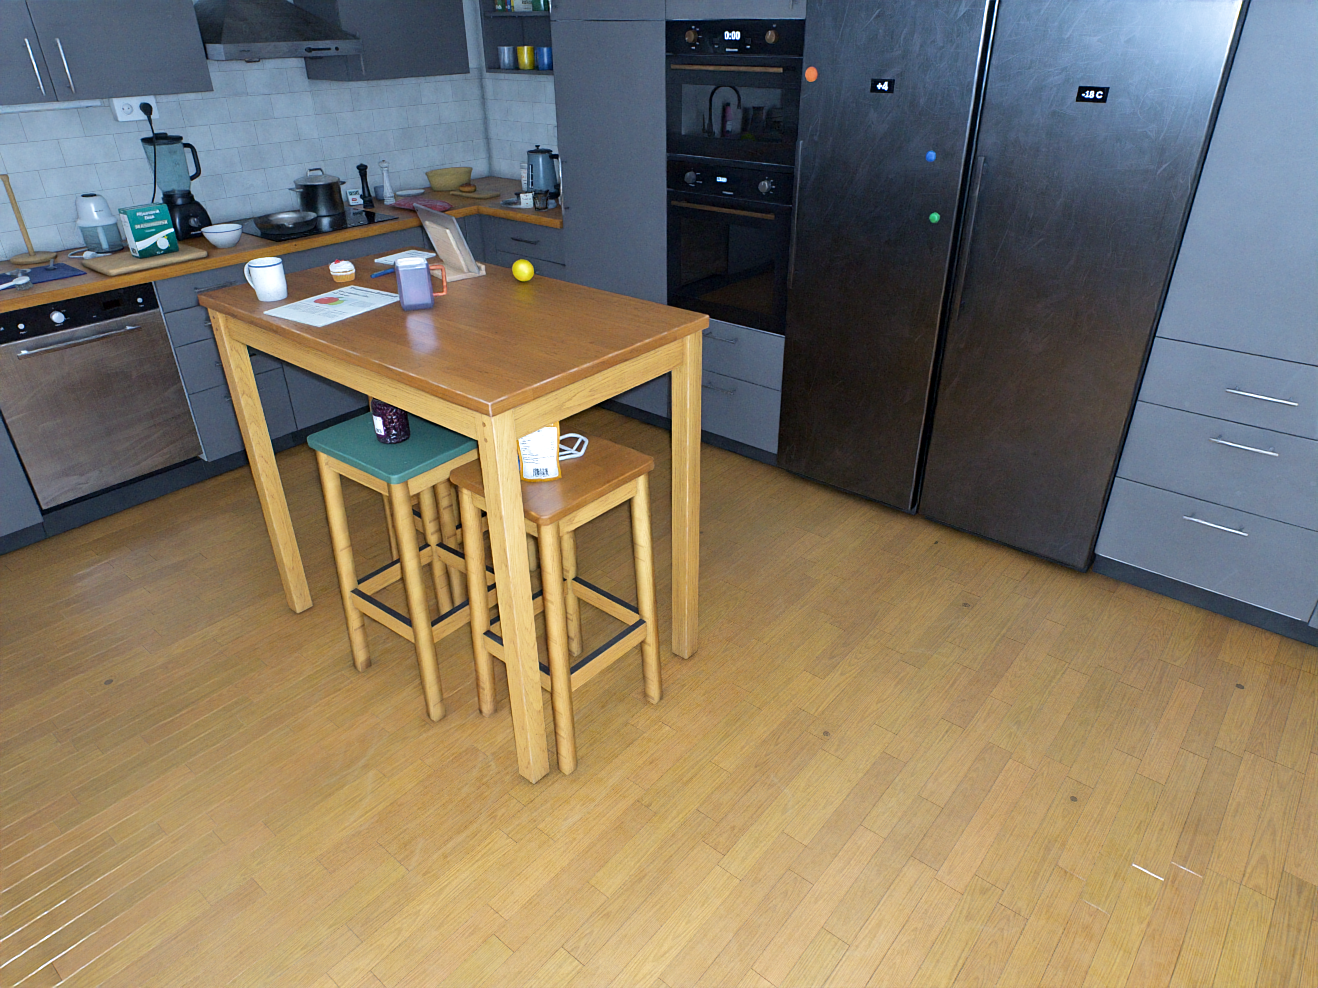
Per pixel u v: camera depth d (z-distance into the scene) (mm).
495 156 4804
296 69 3888
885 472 3210
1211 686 2457
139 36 3103
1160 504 2669
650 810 2097
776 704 2413
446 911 1866
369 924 1842
